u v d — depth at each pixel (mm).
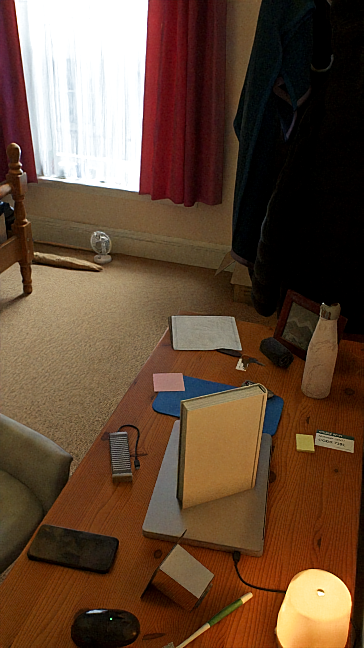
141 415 1397
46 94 3607
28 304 3375
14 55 3517
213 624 945
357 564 1218
